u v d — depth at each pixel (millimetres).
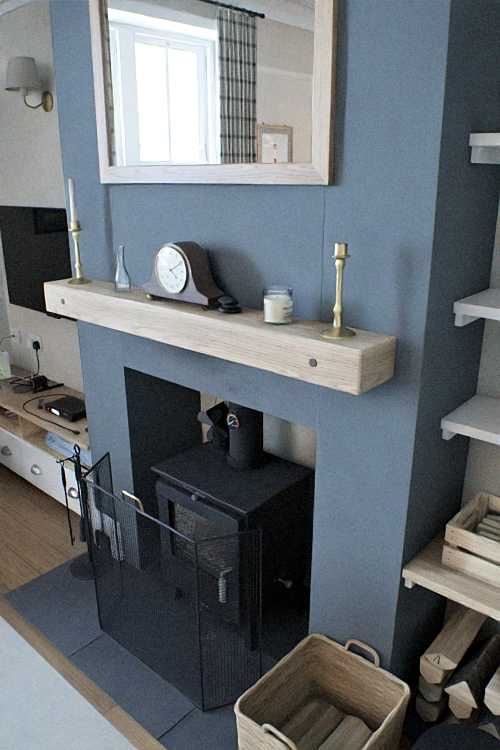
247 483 2066
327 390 1630
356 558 1712
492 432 1498
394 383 1481
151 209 1929
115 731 1808
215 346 1637
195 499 2022
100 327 2301
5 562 2629
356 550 1704
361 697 1793
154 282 1815
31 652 2116
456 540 1575
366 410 1559
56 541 2785
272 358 1506
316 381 1429
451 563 1603
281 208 1578
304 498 2172
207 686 1978
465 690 1668
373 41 1290
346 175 1423
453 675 1764
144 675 2022
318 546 1803
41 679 1998
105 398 2406
